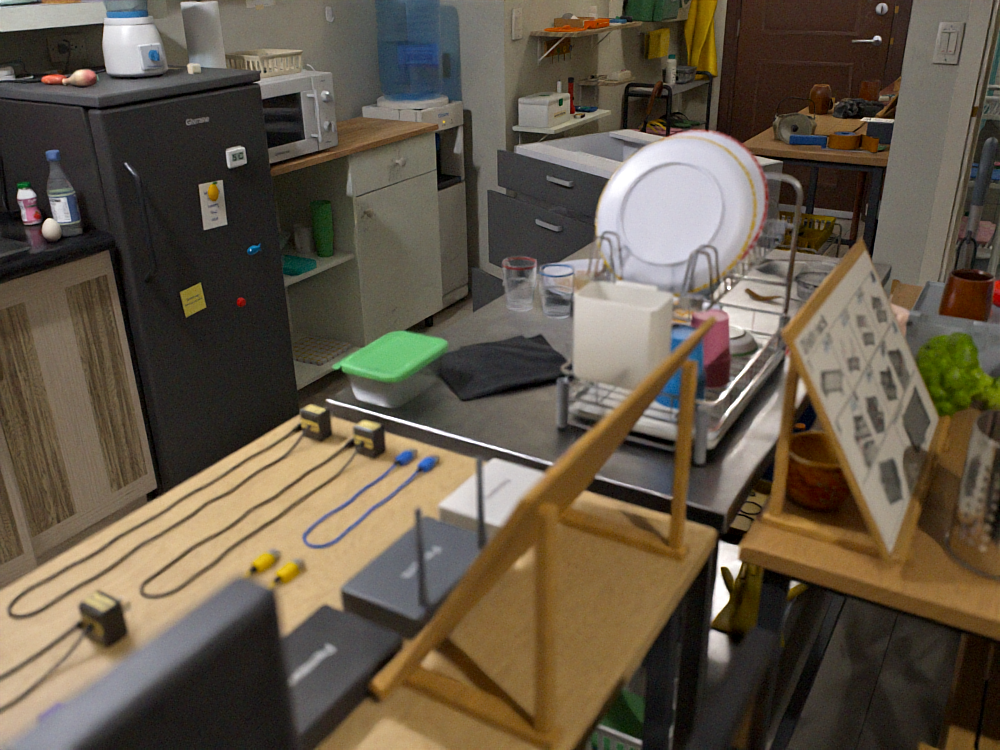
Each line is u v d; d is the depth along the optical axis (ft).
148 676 1.633
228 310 8.718
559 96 13.128
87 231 7.563
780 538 4.038
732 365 5.250
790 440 3.953
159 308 8.015
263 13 10.921
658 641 4.027
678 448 3.497
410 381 5.274
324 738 2.854
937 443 4.550
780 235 5.137
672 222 4.365
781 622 4.212
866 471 3.824
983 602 3.624
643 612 3.407
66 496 7.738
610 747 5.346
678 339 4.411
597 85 14.485
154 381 8.137
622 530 3.809
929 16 9.280
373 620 3.342
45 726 1.531
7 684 3.127
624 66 16.052
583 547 3.783
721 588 6.818
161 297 8.009
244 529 3.945
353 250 11.165
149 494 9.137
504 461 4.187
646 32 16.242
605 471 4.329
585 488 4.015
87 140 7.338
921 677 6.676
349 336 11.751
